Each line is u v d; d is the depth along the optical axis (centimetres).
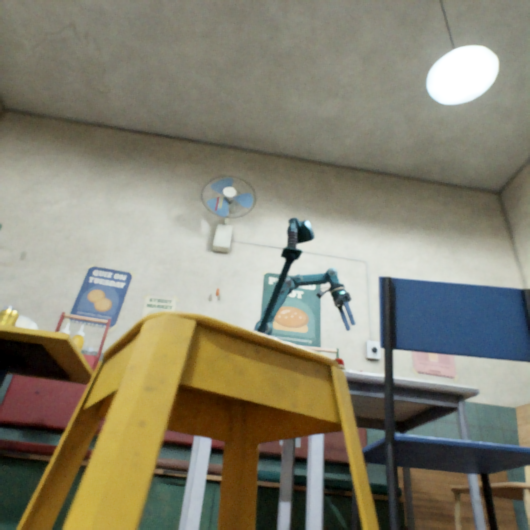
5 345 149.2
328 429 55.4
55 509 55.6
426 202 361.8
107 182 324.9
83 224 301.7
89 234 297.9
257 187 343.8
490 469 111.2
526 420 187.5
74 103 339.0
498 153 342.7
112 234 300.6
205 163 349.9
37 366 169.2
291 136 347.5
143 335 44.5
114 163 336.1
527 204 340.4
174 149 353.5
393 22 262.8
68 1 270.0
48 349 152.2
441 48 273.9
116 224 305.6
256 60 292.9
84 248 291.4
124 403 38.7
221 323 46.3
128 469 34.3
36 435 226.7
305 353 51.2
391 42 273.6
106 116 347.4
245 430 71.6
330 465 239.5
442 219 353.8
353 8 257.9
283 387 47.8
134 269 288.2
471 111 311.8
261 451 233.4
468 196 373.1
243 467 69.5
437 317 103.4
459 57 192.7
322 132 341.0
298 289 297.7
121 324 266.2
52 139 340.4
